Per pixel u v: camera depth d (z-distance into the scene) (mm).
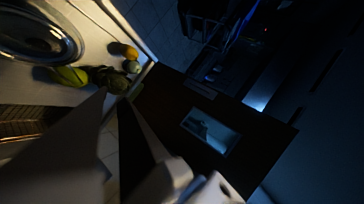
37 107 357
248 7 1113
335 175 812
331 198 758
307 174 963
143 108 996
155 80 1024
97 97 53
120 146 53
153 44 1301
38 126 360
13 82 190
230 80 3180
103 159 443
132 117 66
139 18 967
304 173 987
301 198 895
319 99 1346
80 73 229
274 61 2106
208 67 2987
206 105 840
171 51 1711
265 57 2796
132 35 301
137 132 53
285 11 2706
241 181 680
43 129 353
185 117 864
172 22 1337
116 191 360
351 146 837
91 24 228
